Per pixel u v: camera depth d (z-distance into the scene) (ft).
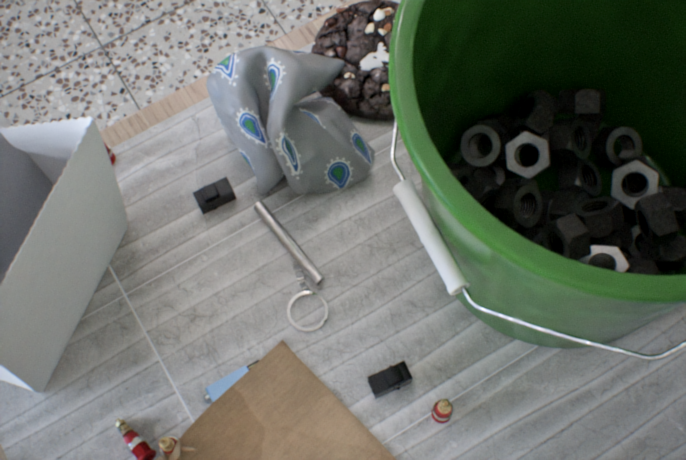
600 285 1.488
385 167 2.443
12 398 2.227
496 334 2.263
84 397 2.225
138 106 5.319
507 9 2.059
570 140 2.242
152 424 2.196
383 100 2.454
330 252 2.354
